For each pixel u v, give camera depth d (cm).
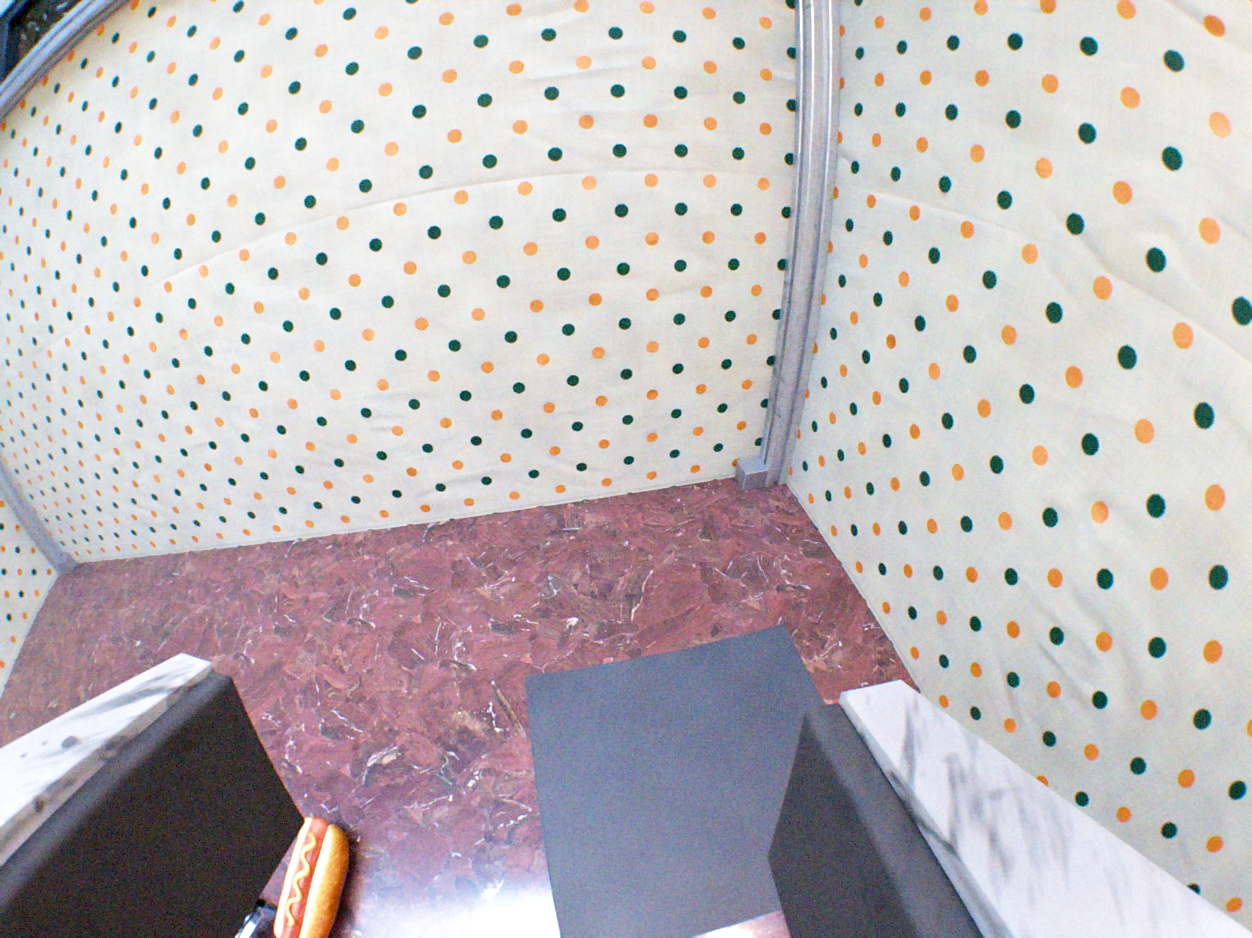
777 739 40.4
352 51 29.4
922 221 34.1
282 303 44.0
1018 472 29.1
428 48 31.8
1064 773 20.7
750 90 40.5
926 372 38.8
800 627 51.7
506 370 56.5
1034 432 27.0
